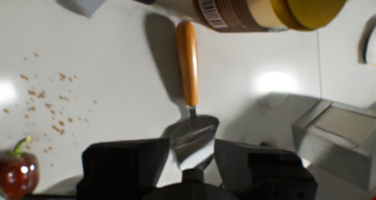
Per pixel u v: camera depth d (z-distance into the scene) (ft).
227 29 0.766
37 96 0.658
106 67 0.730
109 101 0.771
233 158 0.418
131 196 0.311
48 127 0.700
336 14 0.591
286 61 1.183
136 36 0.747
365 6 1.402
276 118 1.300
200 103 0.978
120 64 0.750
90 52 0.692
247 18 0.620
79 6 0.608
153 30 0.770
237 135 1.172
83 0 0.605
